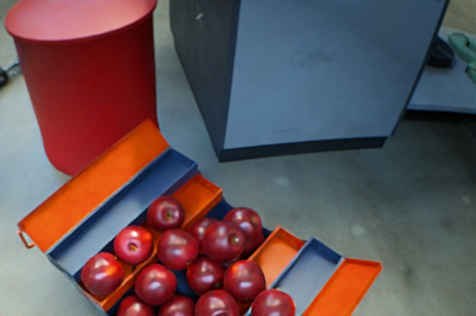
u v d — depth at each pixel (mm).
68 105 839
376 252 953
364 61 808
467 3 1788
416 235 975
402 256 949
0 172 1064
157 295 781
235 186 1032
